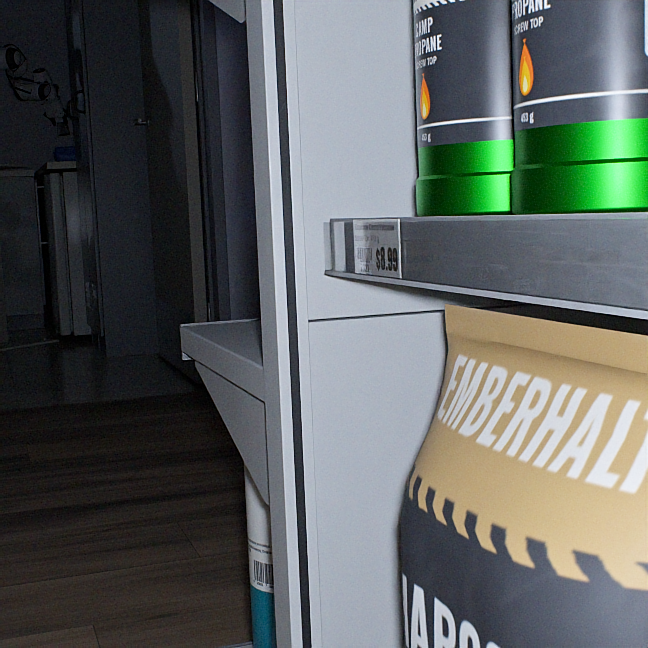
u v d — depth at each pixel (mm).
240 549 1875
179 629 1524
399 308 714
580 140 444
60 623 1567
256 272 3527
